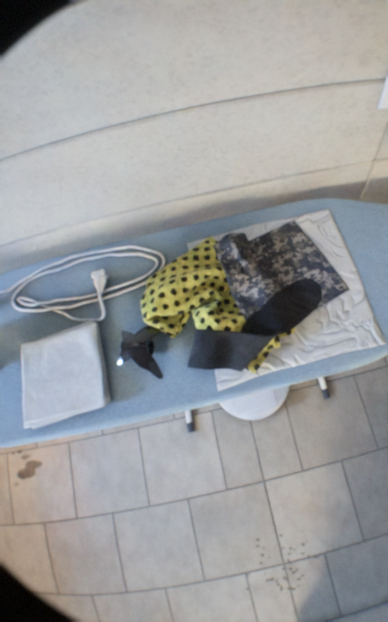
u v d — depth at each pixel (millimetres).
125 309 584
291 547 1166
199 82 418
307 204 656
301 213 649
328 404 1363
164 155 519
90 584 1113
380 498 1220
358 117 534
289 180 650
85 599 1086
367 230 629
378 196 771
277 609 1080
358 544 1160
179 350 553
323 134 555
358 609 1067
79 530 1194
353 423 1331
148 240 637
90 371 527
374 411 1346
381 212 644
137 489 1256
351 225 634
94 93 391
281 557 1153
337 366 534
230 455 1300
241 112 478
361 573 1119
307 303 571
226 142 525
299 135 546
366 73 456
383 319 561
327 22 373
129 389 531
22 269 626
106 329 571
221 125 492
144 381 535
